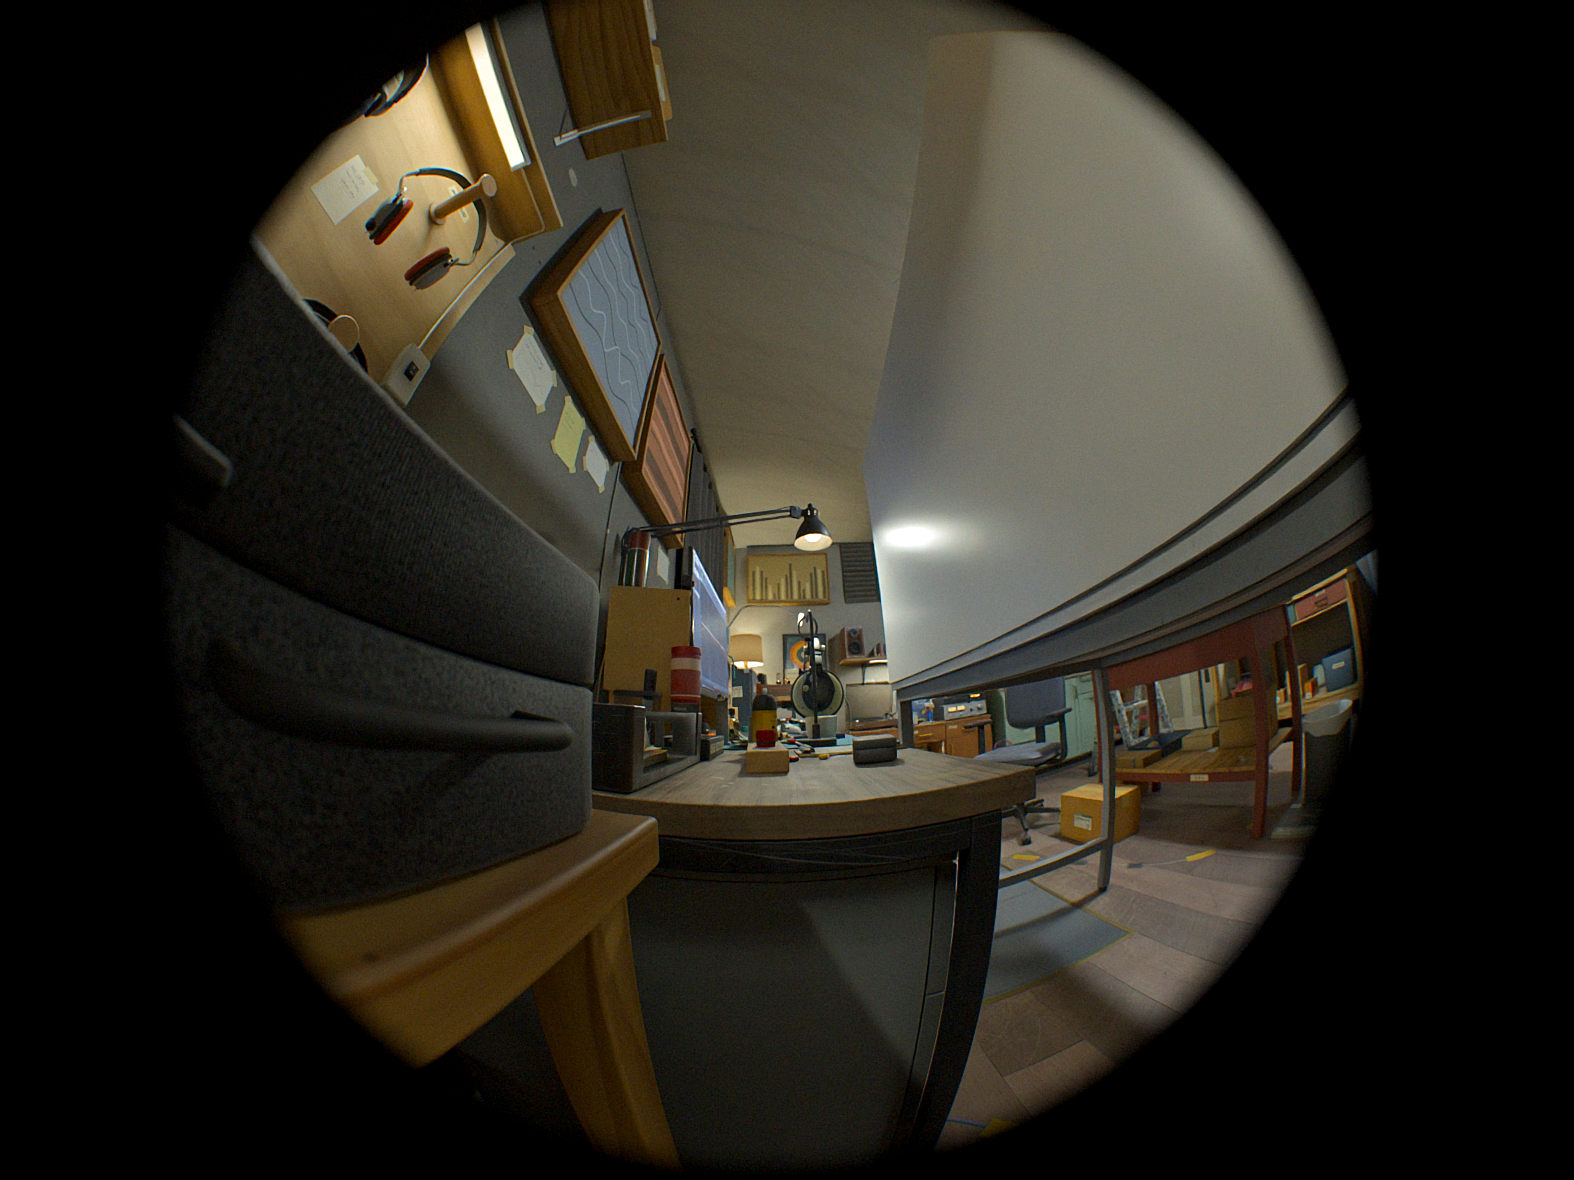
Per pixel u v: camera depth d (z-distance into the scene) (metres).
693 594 0.963
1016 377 0.365
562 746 0.086
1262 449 0.088
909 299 0.650
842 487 2.979
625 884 0.115
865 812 0.216
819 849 0.209
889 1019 0.164
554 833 0.104
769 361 1.851
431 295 0.310
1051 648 0.363
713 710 1.436
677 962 0.199
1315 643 0.733
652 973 0.193
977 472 0.507
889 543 1.045
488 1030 0.134
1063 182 0.167
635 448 1.108
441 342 0.356
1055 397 0.302
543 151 0.436
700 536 2.183
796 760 0.463
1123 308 0.175
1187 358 0.131
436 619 0.073
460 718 0.054
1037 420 0.342
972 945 0.166
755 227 1.158
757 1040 0.162
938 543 0.687
